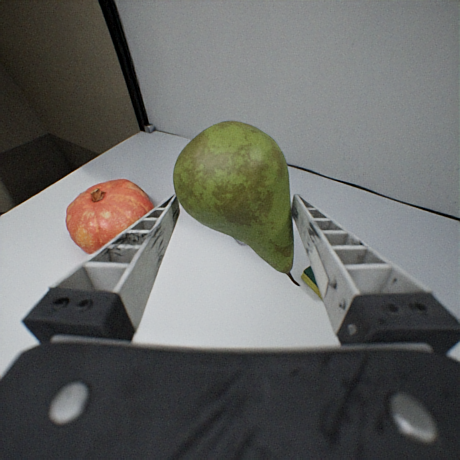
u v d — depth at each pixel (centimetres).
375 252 8.0
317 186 55.0
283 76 47.1
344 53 38.4
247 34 45.2
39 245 47.9
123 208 40.3
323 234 9.2
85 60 89.7
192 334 33.7
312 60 42.2
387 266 7.3
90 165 70.1
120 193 41.9
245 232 12.3
